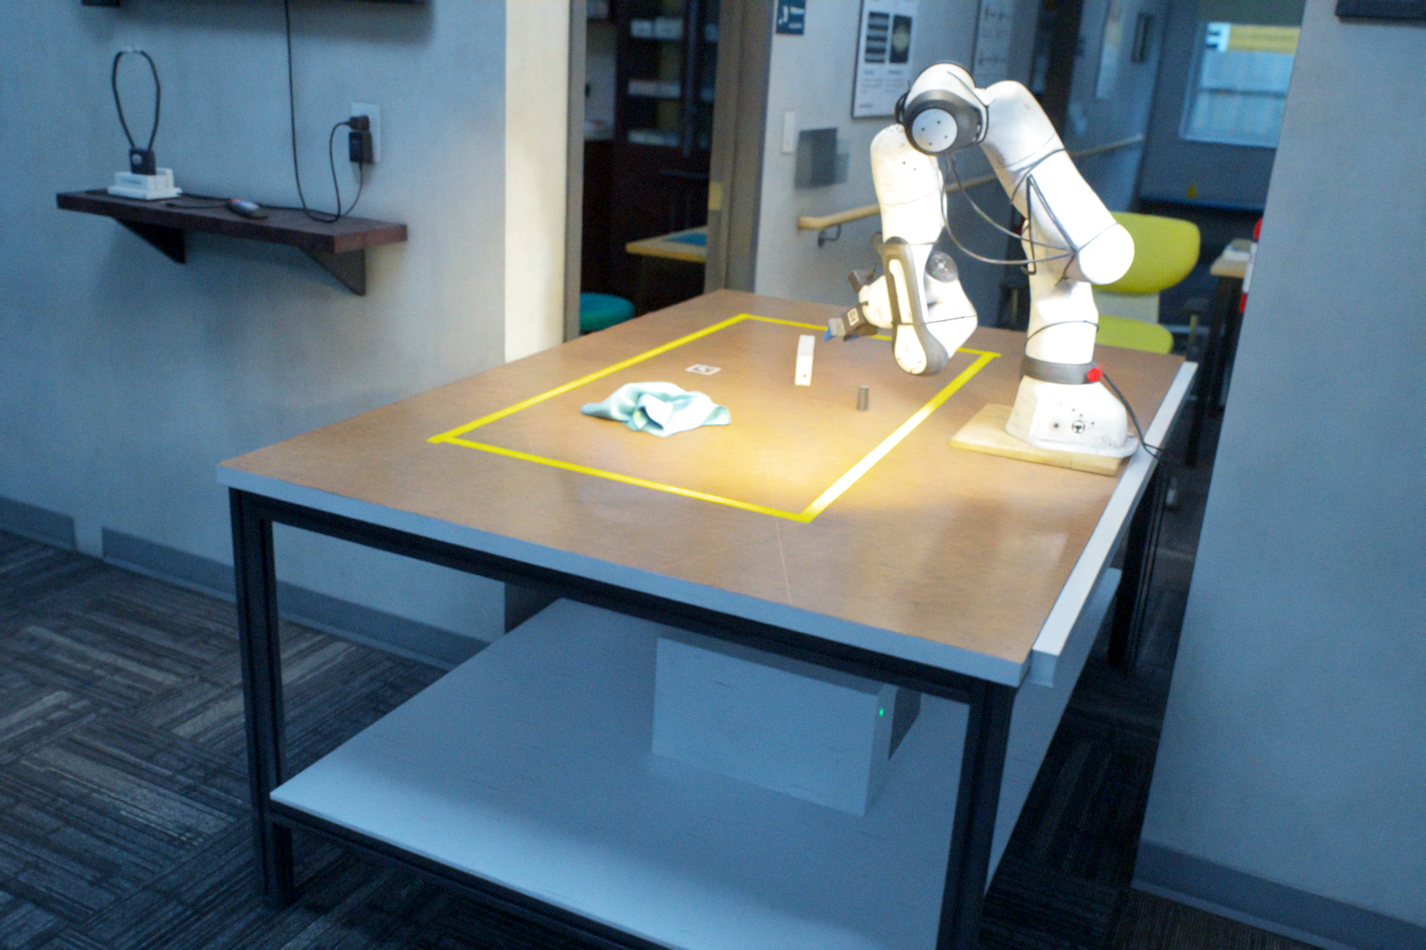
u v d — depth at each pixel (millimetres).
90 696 2744
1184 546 3985
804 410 2332
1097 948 2155
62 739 2578
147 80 2879
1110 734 2844
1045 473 2061
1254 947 2181
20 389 3384
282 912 2122
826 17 3817
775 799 2110
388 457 1947
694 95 6345
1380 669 2034
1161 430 2355
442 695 2371
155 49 2843
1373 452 1952
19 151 3134
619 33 6436
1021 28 5920
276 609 1976
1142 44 9073
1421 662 2003
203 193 2896
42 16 2973
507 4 2417
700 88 6327
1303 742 2120
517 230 2592
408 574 2933
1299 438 1994
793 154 3795
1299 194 1902
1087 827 2494
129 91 2913
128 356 3159
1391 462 1945
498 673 2464
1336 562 2020
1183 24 9812
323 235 2485
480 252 2597
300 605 3119
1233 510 2069
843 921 1826
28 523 3522
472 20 2458
